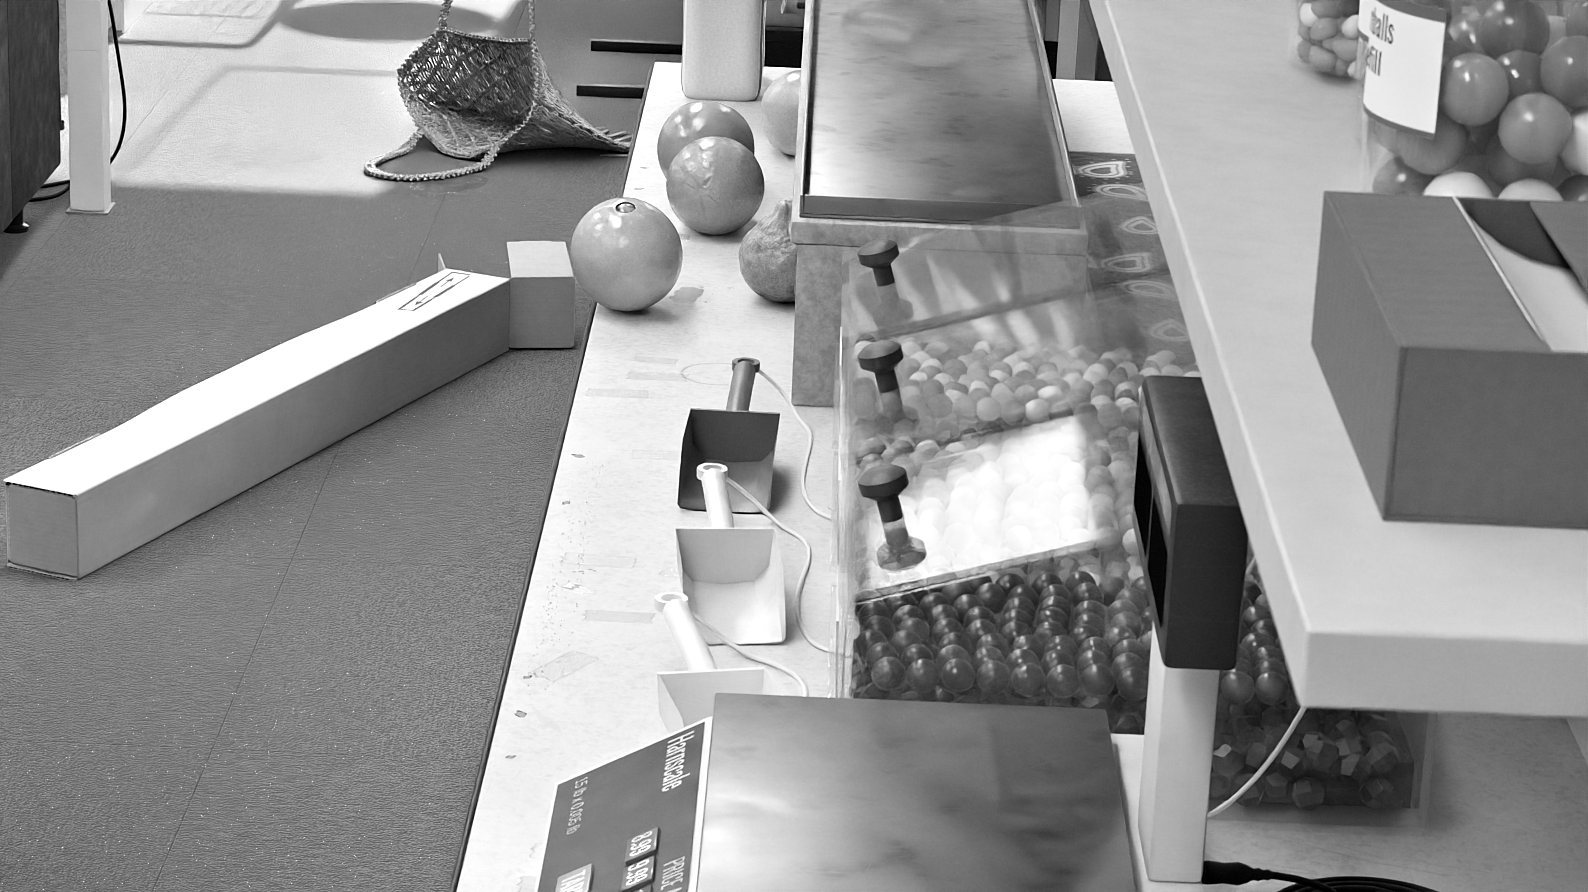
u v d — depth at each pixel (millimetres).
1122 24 1611
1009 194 2554
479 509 4854
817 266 2484
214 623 4428
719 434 2386
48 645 4339
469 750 4096
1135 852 1663
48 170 6052
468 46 6691
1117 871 1607
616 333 2661
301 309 5696
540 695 2007
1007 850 1623
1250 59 1553
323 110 6948
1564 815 1908
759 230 2732
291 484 4919
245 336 5549
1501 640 919
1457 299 1026
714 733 1735
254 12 7761
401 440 5112
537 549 2230
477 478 4972
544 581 2174
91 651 4327
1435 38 1235
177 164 6518
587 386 2538
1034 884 1591
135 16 7635
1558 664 921
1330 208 1122
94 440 4707
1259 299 1201
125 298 5715
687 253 2873
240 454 4856
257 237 6080
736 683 1960
